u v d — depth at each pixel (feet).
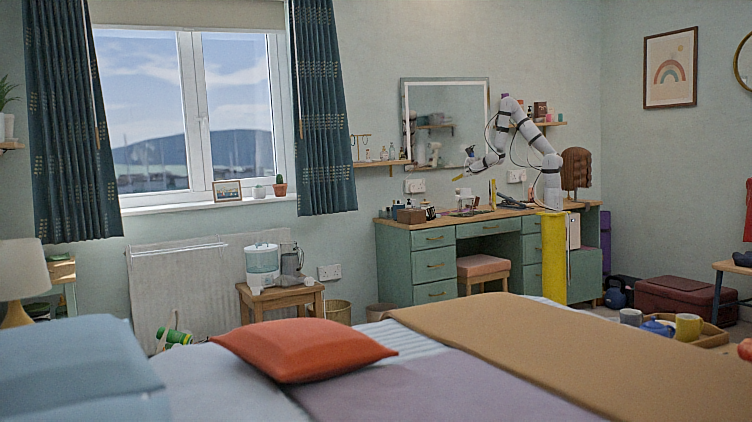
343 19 12.062
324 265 12.358
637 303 13.356
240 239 11.191
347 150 11.747
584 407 4.609
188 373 5.512
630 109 14.547
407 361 5.771
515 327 6.423
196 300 10.935
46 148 9.381
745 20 11.924
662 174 13.942
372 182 12.674
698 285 12.774
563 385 4.915
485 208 13.247
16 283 6.447
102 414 3.218
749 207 11.873
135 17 10.625
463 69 13.424
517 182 14.385
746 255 10.893
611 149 15.179
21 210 9.884
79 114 9.755
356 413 4.741
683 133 13.362
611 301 13.616
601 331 6.134
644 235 14.559
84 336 4.552
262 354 5.271
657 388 4.769
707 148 12.897
